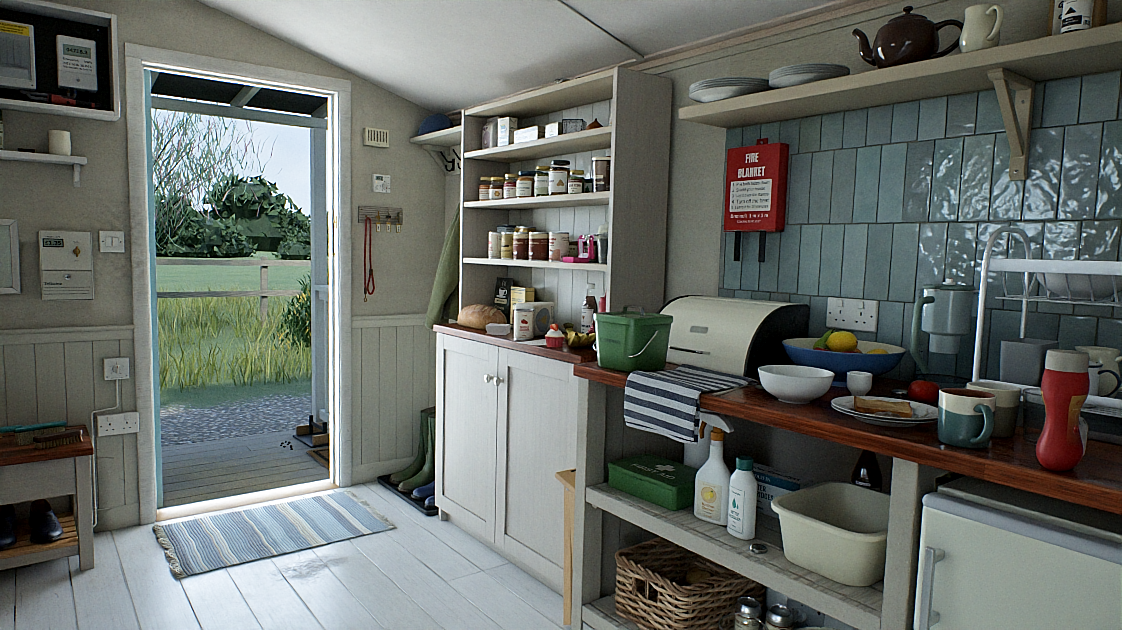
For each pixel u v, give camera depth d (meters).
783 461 2.116
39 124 2.675
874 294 1.863
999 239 1.620
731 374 1.750
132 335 2.913
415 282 3.678
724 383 1.685
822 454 2.011
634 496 1.888
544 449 2.449
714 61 2.267
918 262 1.770
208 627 2.215
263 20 2.999
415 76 3.207
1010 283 1.606
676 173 2.417
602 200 2.421
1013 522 1.090
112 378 2.860
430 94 3.394
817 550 1.442
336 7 2.693
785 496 1.567
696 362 1.917
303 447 4.193
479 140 3.063
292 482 3.575
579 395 1.958
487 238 3.134
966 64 1.464
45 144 2.692
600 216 2.683
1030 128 1.557
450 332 2.919
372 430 3.601
